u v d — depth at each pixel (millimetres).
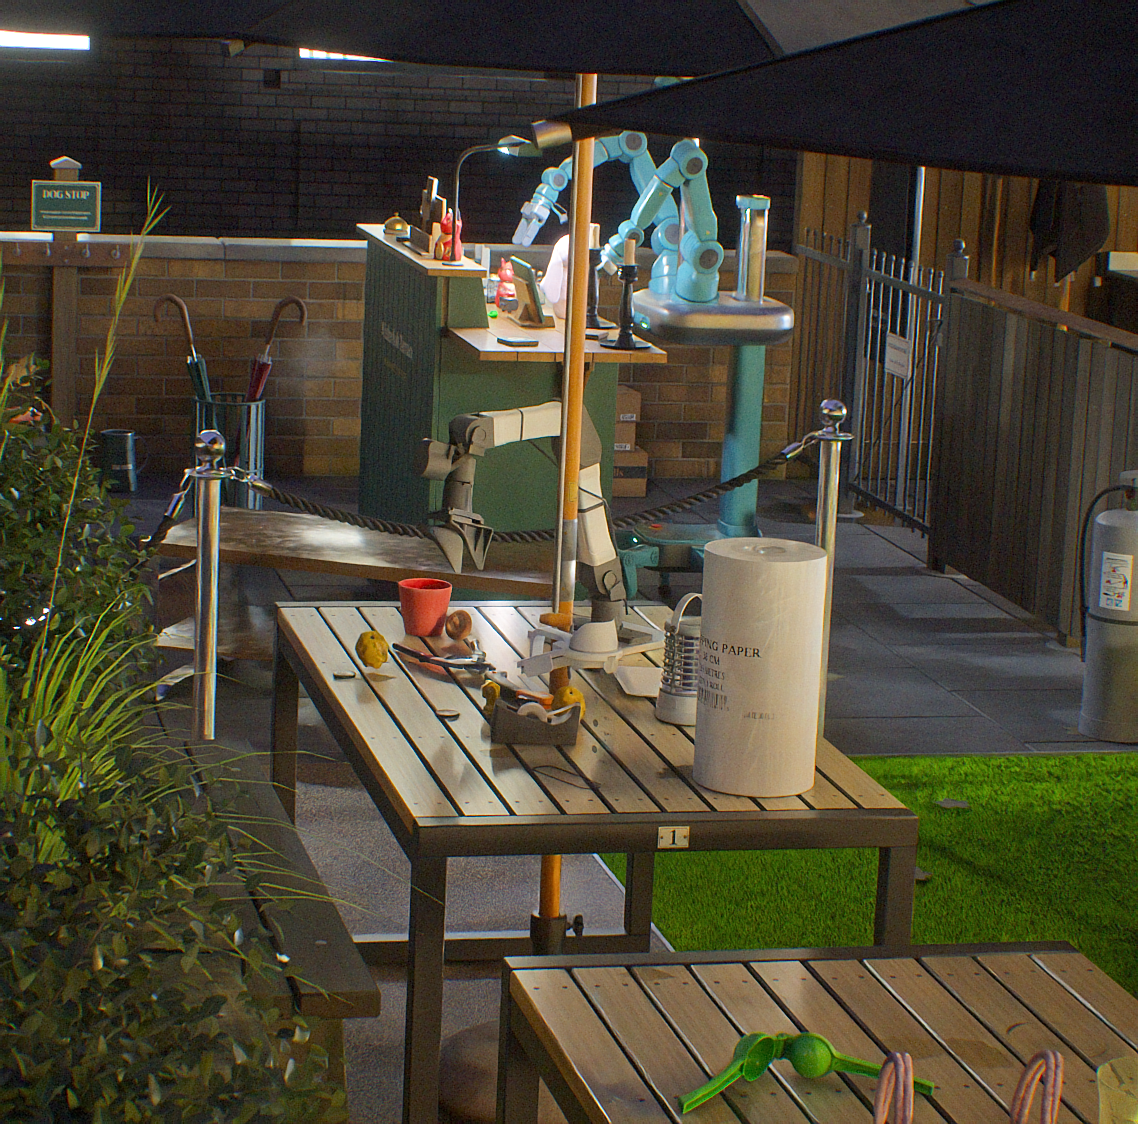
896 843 5077
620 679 5866
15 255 11847
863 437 11914
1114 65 2957
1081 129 2851
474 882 7208
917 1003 4176
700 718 5191
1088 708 8828
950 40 3061
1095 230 12447
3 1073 2630
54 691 4000
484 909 7013
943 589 10785
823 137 2916
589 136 3042
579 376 5641
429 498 9465
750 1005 4136
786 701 5124
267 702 8777
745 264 9932
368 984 5080
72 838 3418
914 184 12250
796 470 12878
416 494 9662
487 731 5487
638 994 4157
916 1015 4133
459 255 9526
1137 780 8409
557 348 9028
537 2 4668
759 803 5115
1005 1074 3926
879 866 5122
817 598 5131
